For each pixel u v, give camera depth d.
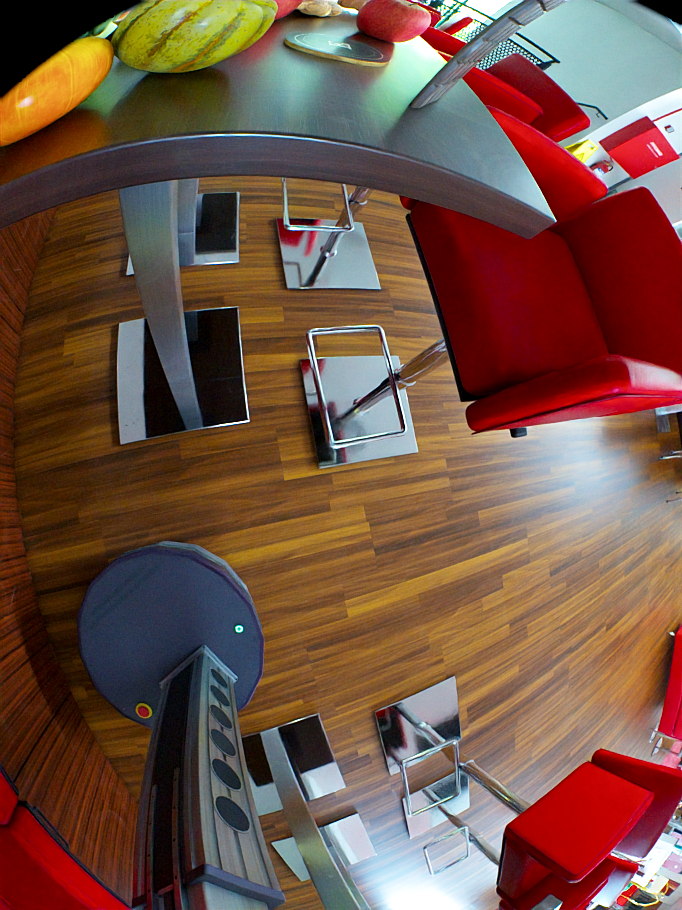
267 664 1.078
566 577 1.796
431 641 1.377
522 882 0.520
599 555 1.970
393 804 1.299
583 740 2.054
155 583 0.712
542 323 0.446
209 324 0.968
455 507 1.427
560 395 0.331
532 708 1.709
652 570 2.448
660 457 2.553
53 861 0.181
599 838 0.443
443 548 1.399
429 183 0.141
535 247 0.459
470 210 0.169
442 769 1.423
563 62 1.098
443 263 0.415
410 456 1.330
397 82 0.116
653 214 0.358
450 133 0.134
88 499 0.816
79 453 0.796
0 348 0.512
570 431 1.820
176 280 0.478
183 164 0.086
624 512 2.143
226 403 1.012
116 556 0.861
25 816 0.205
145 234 0.325
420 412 1.351
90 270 0.733
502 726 1.599
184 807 0.274
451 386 1.423
